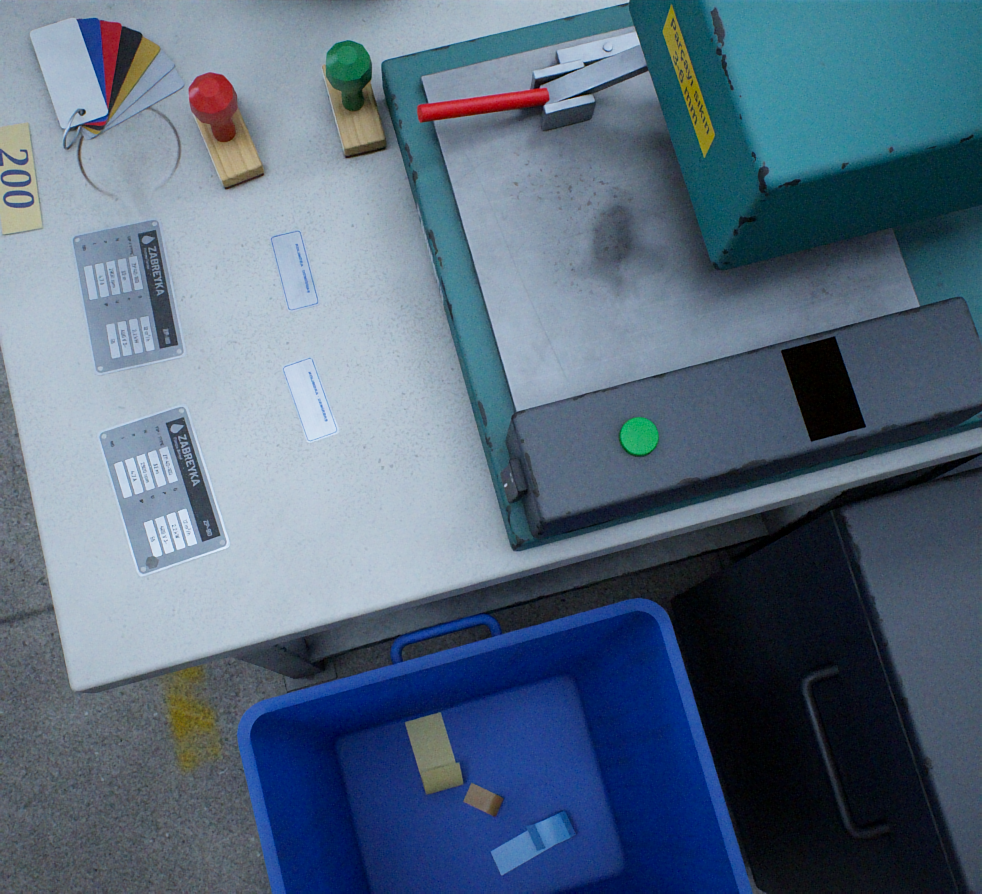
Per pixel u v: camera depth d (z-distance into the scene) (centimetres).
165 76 79.1
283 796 112.6
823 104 56.1
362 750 153.2
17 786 151.8
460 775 149.5
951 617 86.5
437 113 70.8
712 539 139.9
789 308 72.3
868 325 66.5
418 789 152.5
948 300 67.0
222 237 77.1
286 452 74.5
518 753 153.6
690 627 144.5
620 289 72.2
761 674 119.4
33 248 76.7
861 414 65.4
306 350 75.8
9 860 150.0
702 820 109.6
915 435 70.1
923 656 85.9
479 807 152.2
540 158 73.8
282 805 111.0
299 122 78.8
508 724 154.3
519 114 74.3
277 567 73.0
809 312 72.2
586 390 71.0
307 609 72.6
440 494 74.2
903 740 87.2
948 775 84.3
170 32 79.9
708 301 72.2
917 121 56.1
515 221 72.9
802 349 66.1
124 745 153.1
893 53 56.7
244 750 104.8
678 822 119.1
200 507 73.6
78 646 71.8
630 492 64.3
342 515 73.8
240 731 105.2
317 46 79.9
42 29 79.0
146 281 76.4
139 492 73.7
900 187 60.1
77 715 153.7
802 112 56.0
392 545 73.5
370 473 74.3
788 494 74.8
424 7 80.7
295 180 78.0
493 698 154.9
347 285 76.7
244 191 77.8
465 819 151.9
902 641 86.1
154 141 78.3
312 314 76.3
